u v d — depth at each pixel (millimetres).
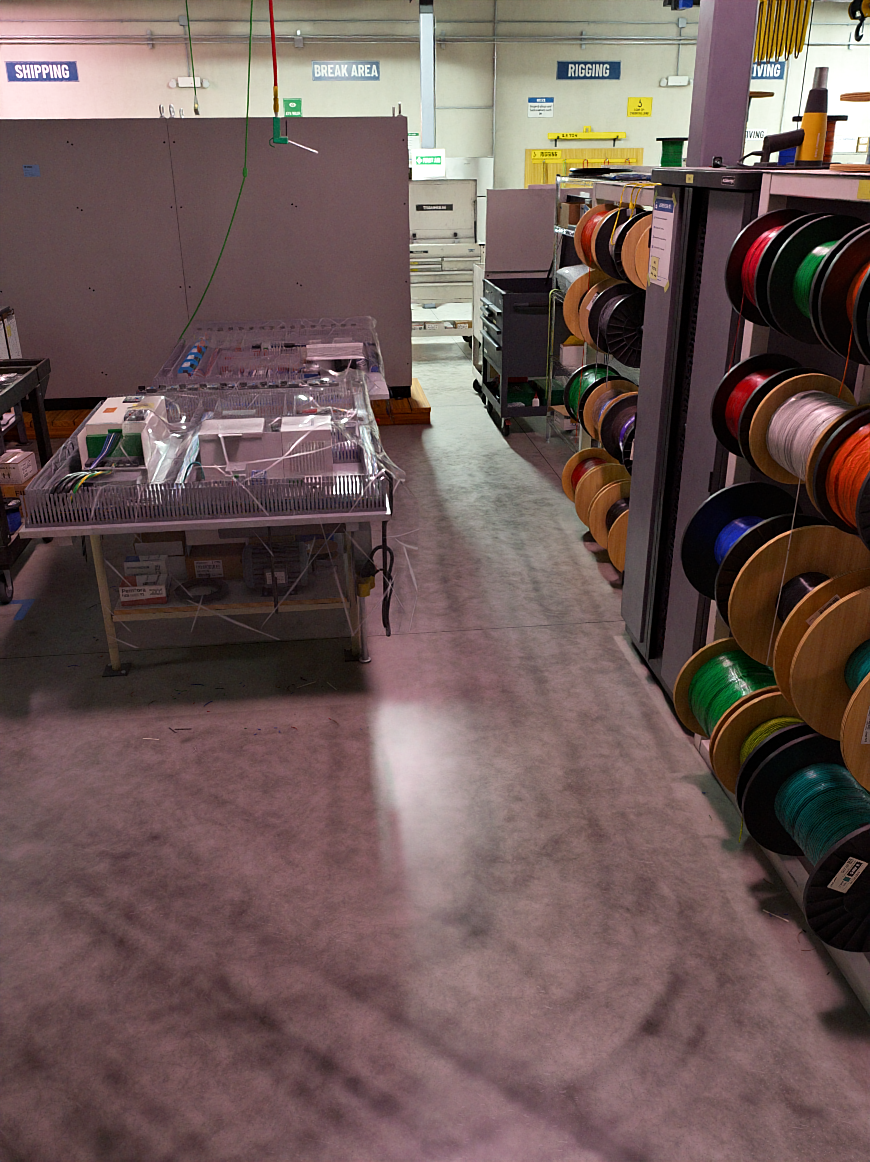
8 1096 1909
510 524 4831
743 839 2604
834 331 1911
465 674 3444
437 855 2557
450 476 5558
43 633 3772
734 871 2489
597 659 3537
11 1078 1947
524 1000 2116
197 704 3273
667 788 2816
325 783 2854
